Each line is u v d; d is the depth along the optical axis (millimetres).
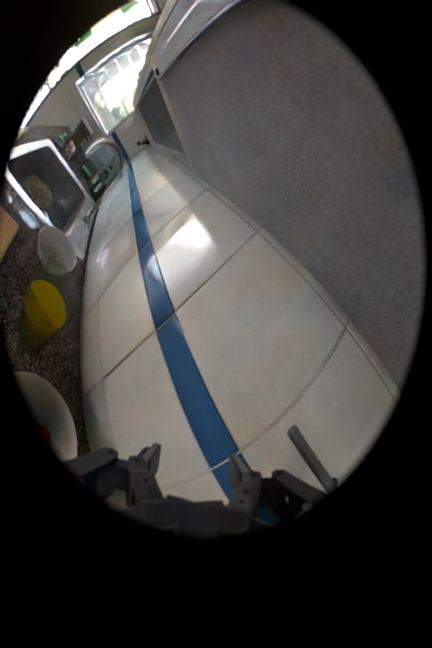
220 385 163
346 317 138
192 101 196
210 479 102
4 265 105
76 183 583
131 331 247
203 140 252
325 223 118
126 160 1138
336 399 101
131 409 174
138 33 521
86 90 612
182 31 87
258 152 154
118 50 547
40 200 383
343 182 79
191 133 276
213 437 132
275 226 208
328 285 151
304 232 155
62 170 487
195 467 115
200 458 121
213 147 238
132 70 774
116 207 615
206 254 270
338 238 109
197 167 369
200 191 380
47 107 408
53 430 86
